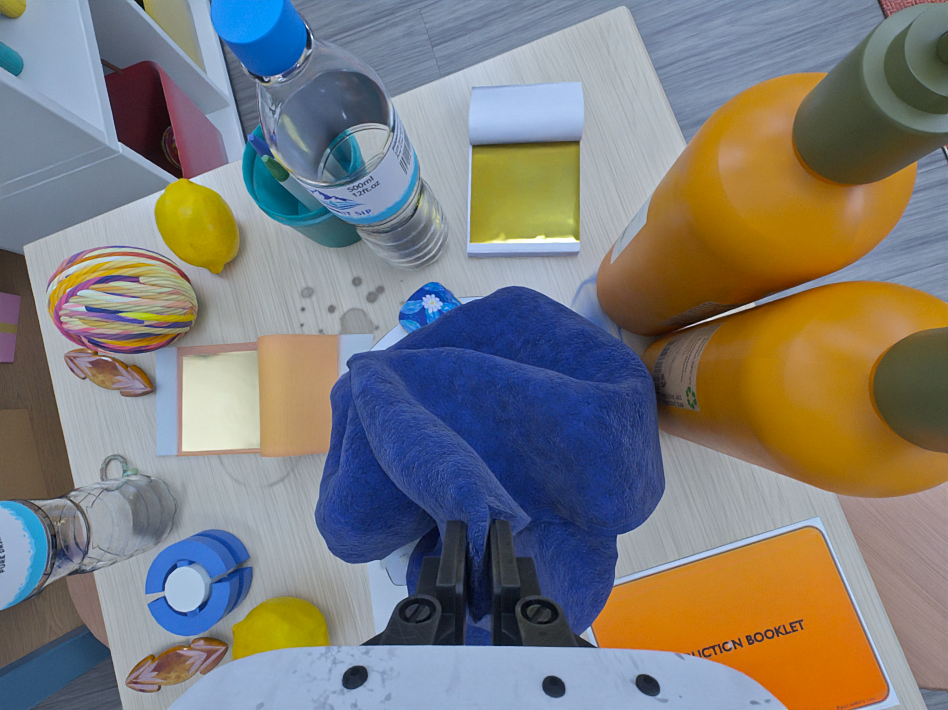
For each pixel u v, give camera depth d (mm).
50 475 751
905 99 103
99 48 698
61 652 616
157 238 357
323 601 317
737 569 287
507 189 317
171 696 323
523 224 314
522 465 232
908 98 102
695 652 285
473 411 236
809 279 156
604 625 293
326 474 250
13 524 225
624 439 202
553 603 103
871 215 136
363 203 206
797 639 280
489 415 233
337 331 333
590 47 331
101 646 668
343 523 207
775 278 155
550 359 261
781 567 284
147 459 341
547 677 63
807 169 132
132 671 314
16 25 548
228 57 969
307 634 278
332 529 209
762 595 284
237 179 354
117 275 278
